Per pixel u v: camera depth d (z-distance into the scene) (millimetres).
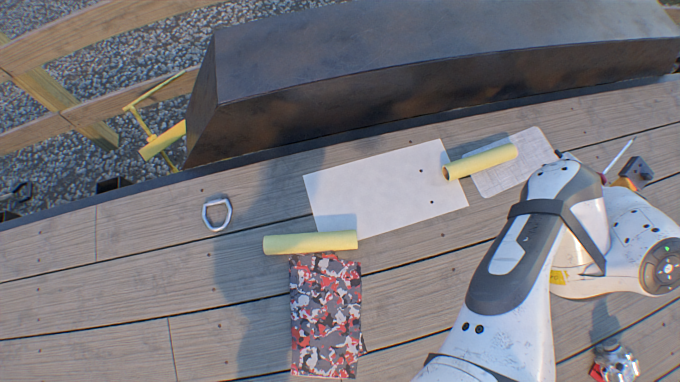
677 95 997
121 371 713
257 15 1885
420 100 915
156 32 1879
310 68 751
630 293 753
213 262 816
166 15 961
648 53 893
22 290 781
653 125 945
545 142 920
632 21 836
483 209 853
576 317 741
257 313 771
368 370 721
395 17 810
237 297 785
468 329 252
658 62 967
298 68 752
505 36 789
